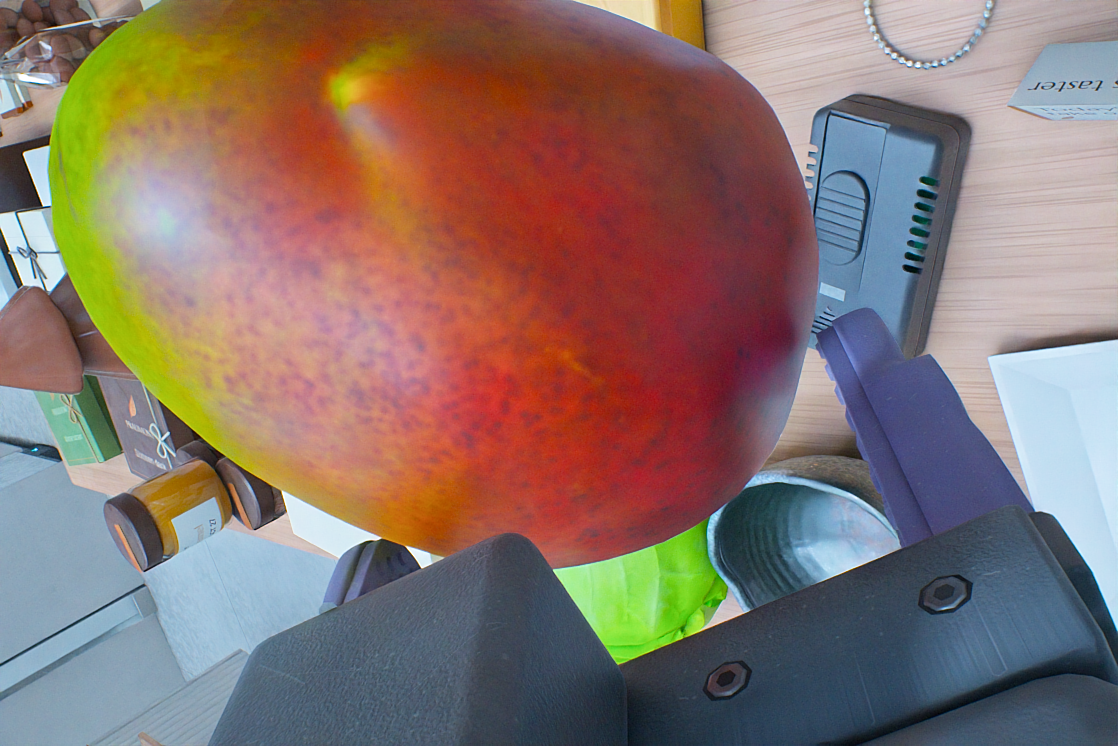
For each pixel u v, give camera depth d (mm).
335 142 140
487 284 141
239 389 152
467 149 141
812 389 565
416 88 139
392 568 195
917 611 90
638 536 173
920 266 461
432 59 142
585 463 153
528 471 153
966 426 131
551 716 80
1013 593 86
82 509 4213
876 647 89
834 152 464
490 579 88
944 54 446
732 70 173
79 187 145
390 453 154
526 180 144
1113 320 440
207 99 137
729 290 156
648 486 160
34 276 1000
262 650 99
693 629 595
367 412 149
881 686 85
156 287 146
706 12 518
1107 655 79
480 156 142
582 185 147
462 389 145
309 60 139
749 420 165
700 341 153
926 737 78
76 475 1596
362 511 169
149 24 142
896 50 460
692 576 563
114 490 1492
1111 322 441
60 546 4156
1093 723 72
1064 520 477
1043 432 469
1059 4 407
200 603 3984
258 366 149
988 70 436
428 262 140
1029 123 433
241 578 3570
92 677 4288
